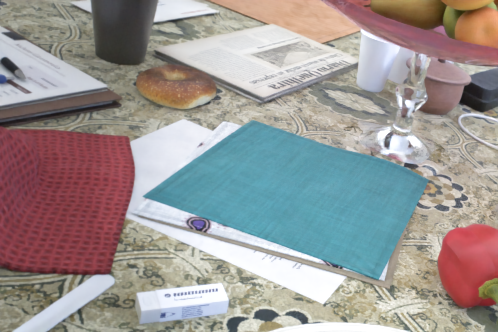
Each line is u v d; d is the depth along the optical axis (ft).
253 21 4.004
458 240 2.051
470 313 2.073
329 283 1.999
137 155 2.317
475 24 2.434
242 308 1.799
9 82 2.397
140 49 2.948
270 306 1.838
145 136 2.446
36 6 3.236
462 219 2.589
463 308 2.085
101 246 1.841
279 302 1.863
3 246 1.701
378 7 2.733
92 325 1.598
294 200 2.332
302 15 4.370
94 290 1.694
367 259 2.146
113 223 1.943
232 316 1.761
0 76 2.356
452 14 2.595
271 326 1.770
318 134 2.882
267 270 1.968
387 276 2.111
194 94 2.718
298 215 2.255
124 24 2.825
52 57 2.673
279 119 2.904
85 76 2.610
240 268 1.944
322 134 2.894
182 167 2.319
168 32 3.440
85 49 2.965
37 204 1.915
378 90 3.535
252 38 3.610
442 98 3.420
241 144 2.579
